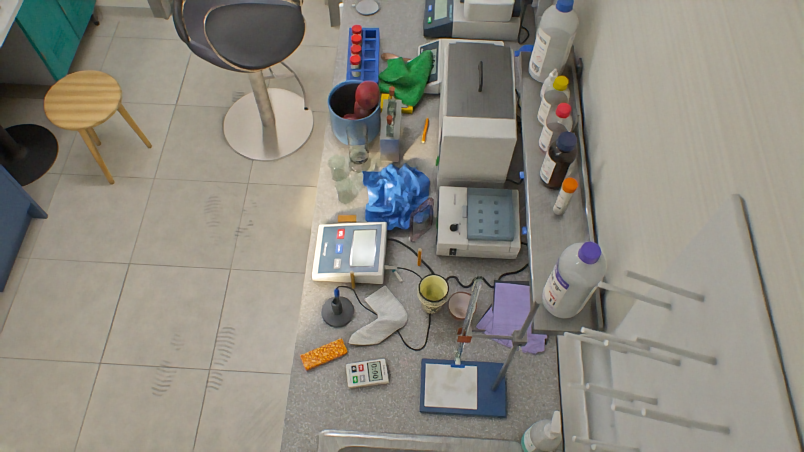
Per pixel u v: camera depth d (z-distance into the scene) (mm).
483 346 1713
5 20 2523
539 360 1695
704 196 895
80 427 2477
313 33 3516
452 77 1801
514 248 1771
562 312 1299
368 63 2203
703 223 894
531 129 1571
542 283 1368
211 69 3383
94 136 3062
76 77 2769
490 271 1822
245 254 2848
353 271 1757
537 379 1670
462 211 1796
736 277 760
